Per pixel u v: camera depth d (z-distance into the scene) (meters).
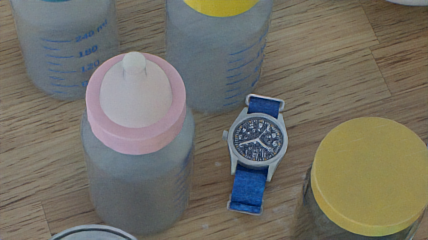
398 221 0.554
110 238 0.548
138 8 0.729
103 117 0.554
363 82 0.707
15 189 0.676
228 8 0.592
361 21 0.725
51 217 0.669
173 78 0.563
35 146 0.688
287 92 0.704
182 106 0.556
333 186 0.561
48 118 0.696
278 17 0.726
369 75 0.709
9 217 0.669
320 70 0.710
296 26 0.724
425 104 0.700
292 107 0.699
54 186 0.677
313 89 0.705
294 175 0.680
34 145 0.689
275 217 0.669
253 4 0.601
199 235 0.664
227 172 0.681
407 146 0.571
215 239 0.663
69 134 0.692
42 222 0.667
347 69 0.710
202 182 0.678
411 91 0.704
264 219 0.668
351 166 0.566
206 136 0.691
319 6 0.730
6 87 0.705
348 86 0.705
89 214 0.670
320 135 0.691
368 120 0.577
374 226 0.553
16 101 0.701
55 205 0.672
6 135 0.691
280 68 0.711
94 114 0.554
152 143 0.556
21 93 0.703
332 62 0.713
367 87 0.705
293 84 0.706
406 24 0.724
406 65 0.712
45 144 0.689
